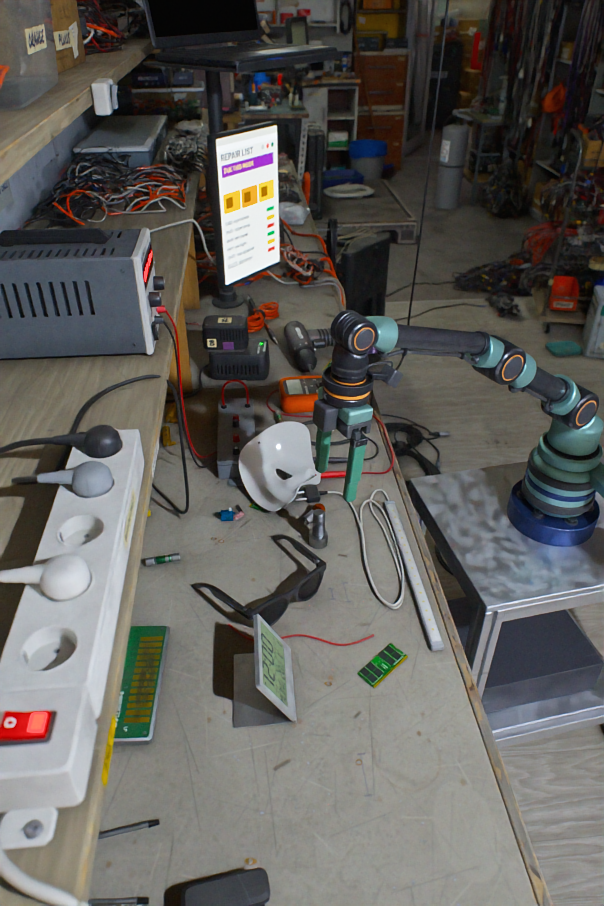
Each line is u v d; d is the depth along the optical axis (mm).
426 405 2913
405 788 740
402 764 763
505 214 5191
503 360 981
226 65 1296
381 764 763
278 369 1544
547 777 1550
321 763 765
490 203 5242
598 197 3258
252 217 1674
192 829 706
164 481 1199
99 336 931
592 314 3232
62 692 454
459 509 1402
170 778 751
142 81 2513
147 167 1709
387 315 3702
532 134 5174
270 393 1447
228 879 638
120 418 824
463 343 936
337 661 879
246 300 1880
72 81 935
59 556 534
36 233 903
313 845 692
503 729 1493
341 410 868
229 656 887
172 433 1326
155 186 1727
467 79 8521
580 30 4017
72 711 443
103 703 498
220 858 682
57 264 868
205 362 1574
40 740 424
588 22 3950
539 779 1546
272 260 1801
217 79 1536
